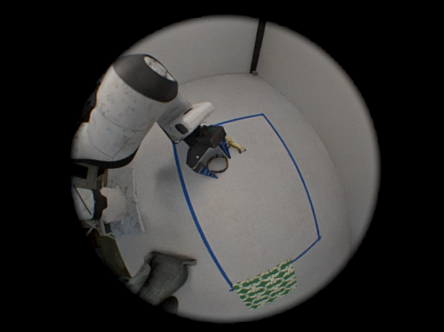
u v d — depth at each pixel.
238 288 0.176
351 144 0.194
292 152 0.334
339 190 0.281
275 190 0.290
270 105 0.419
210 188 0.292
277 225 0.255
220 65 0.465
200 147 0.217
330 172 0.310
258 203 0.279
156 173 0.304
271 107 0.414
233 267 0.212
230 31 0.210
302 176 0.305
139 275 0.074
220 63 0.448
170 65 0.339
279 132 0.362
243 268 0.210
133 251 0.199
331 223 0.236
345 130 0.204
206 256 0.225
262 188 0.293
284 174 0.307
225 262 0.219
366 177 0.138
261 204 0.278
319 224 0.243
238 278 0.195
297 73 0.279
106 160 0.069
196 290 0.169
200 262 0.216
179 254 0.221
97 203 0.126
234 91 0.451
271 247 0.232
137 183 0.290
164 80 0.060
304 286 0.141
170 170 0.308
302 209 0.267
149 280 0.090
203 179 0.300
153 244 0.224
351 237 0.174
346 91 0.115
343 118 0.191
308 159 0.327
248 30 0.203
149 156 0.324
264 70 0.463
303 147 0.344
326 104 0.242
